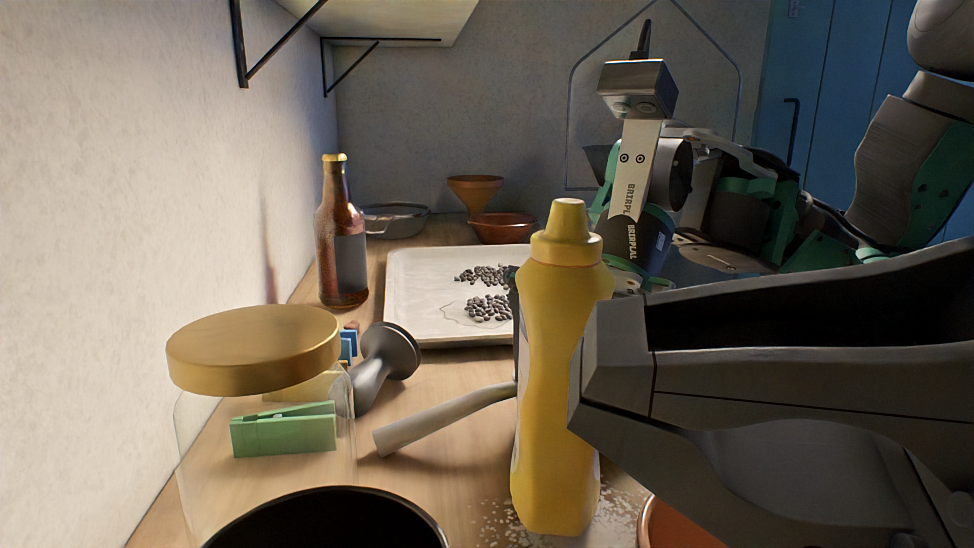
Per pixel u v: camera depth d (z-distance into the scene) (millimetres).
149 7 374
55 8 276
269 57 561
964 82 1258
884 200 467
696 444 102
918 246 468
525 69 1264
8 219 240
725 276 1468
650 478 110
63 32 281
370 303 710
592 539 322
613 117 1317
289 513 222
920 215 451
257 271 605
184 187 422
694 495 110
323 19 840
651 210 397
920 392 84
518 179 1333
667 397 97
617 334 102
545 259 304
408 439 394
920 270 95
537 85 1277
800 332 102
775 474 115
